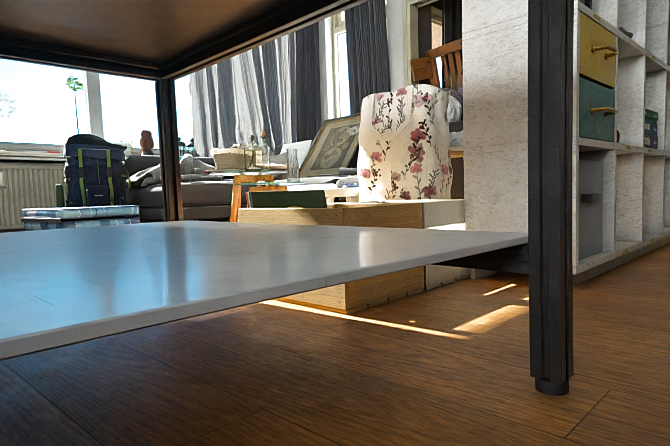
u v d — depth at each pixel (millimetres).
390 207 1342
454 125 2627
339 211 1210
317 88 5816
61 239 970
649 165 2210
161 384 814
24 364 947
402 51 5078
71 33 1251
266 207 1518
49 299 377
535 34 698
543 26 700
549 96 690
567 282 719
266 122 5176
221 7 1103
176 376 847
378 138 2026
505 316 1160
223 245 738
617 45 1627
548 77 689
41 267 563
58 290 413
